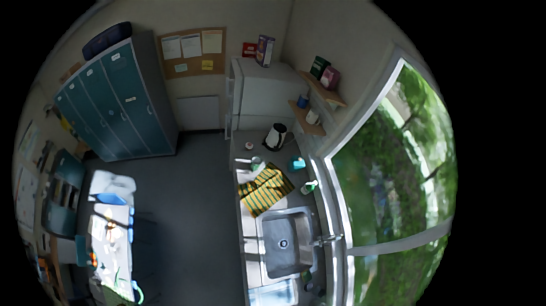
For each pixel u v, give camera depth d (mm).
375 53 203
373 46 184
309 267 774
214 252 1569
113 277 695
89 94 732
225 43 1030
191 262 1482
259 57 893
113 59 566
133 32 601
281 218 1087
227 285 1377
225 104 1878
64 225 976
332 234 681
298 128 1182
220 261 1521
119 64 643
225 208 1839
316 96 830
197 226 1703
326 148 906
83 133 1149
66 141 1299
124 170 1972
